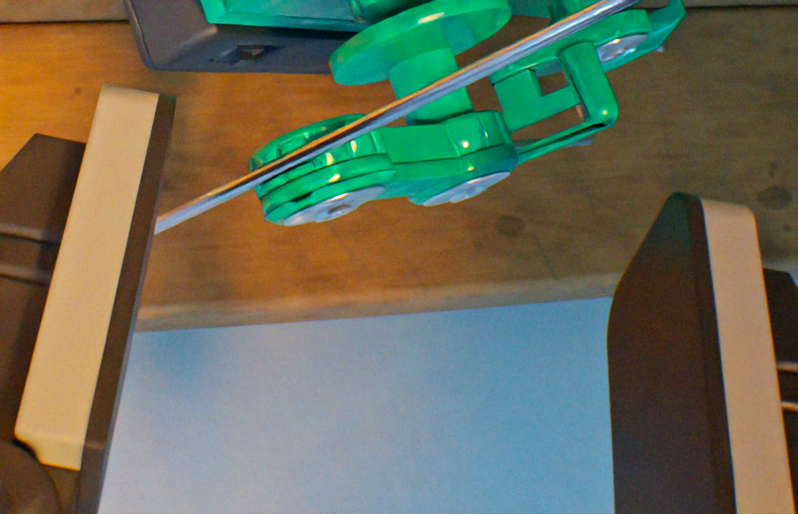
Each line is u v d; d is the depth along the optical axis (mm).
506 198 332
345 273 318
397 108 132
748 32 363
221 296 311
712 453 109
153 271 310
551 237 330
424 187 161
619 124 345
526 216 331
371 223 324
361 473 321
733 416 111
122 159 120
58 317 108
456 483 324
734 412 112
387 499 320
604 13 121
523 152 178
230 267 314
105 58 328
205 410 321
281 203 140
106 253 113
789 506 106
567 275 327
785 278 128
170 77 329
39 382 104
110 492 310
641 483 123
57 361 105
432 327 339
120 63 328
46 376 104
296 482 318
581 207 335
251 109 330
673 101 351
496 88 180
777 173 348
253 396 324
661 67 354
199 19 179
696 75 355
